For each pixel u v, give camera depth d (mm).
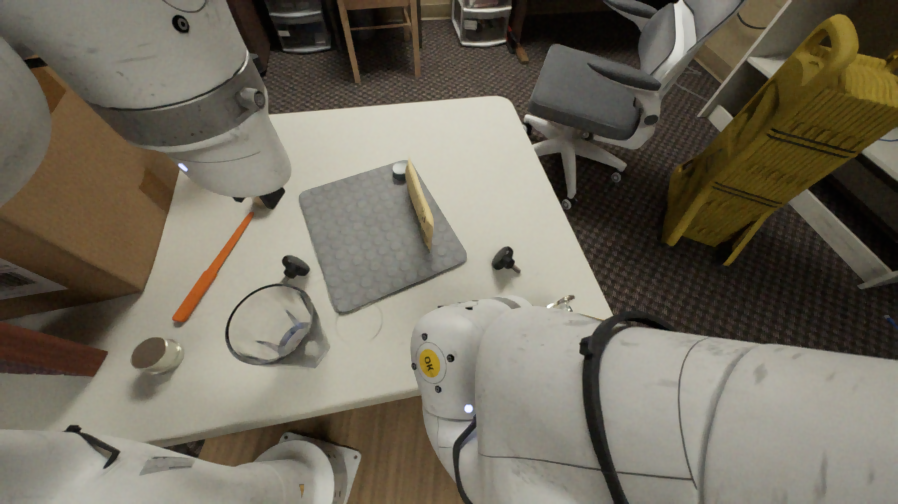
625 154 1751
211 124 158
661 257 1402
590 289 487
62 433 244
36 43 119
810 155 1012
